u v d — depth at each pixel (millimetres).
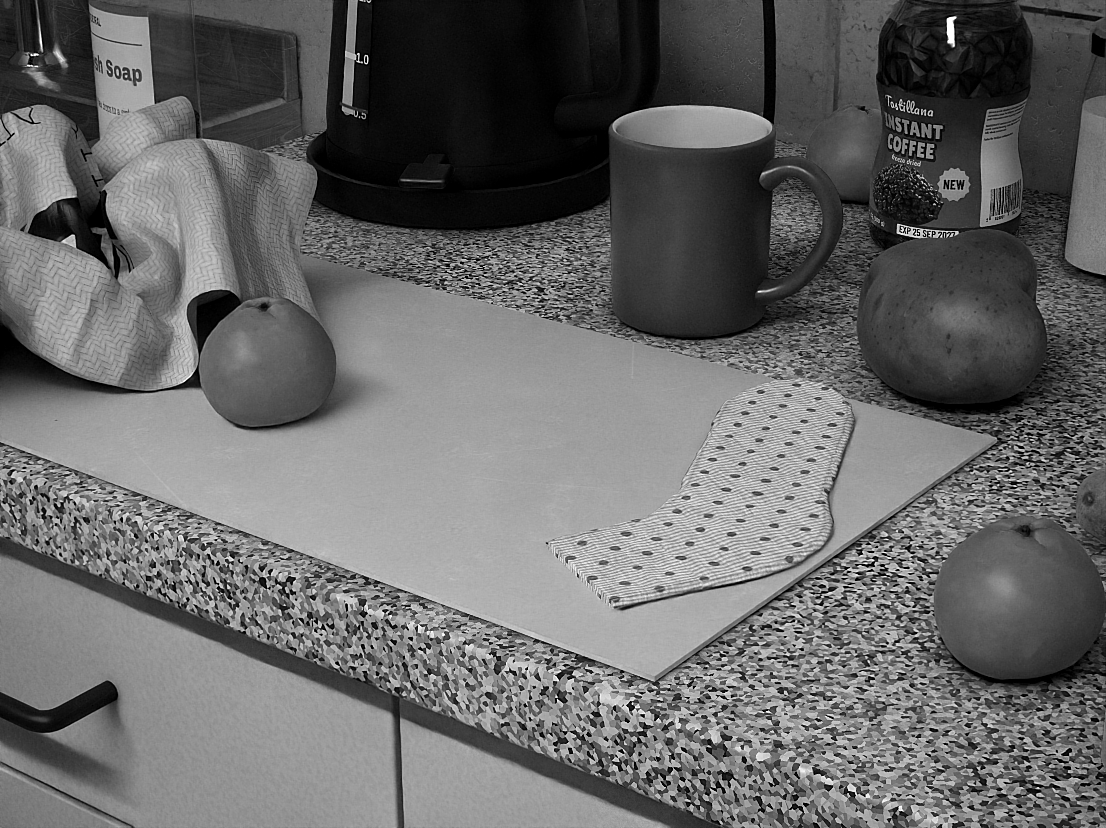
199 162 1029
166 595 897
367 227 1236
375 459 940
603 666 782
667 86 1437
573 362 1040
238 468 932
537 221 1244
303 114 1646
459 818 861
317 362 959
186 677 940
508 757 833
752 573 836
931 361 965
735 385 1013
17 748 1038
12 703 958
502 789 841
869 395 1009
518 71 1219
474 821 856
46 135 1051
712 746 740
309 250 1200
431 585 833
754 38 1385
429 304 1113
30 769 1037
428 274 1163
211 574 875
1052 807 698
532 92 1226
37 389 1013
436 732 853
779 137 1397
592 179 1259
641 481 918
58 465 942
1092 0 1241
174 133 1115
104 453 947
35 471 937
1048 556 753
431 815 871
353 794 896
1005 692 764
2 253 973
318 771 905
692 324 1067
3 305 959
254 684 913
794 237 1216
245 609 869
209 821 963
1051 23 1260
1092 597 756
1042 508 899
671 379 1020
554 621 807
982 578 753
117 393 1008
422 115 1219
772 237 1216
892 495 904
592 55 1466
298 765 912
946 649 792
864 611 819
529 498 903
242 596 867
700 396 1001
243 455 944
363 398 1001
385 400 999
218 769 947
